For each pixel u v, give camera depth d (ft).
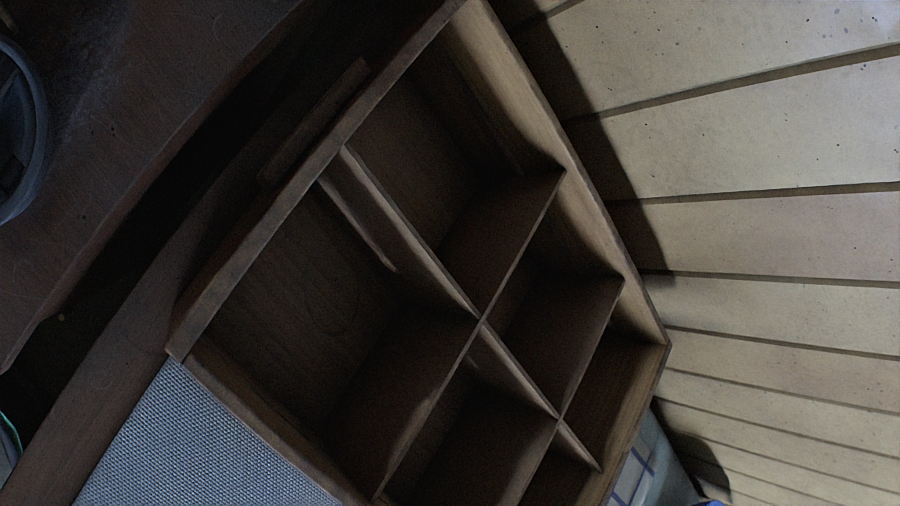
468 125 1.443
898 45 0.634
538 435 1.280
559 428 1.321
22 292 0.632
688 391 2.077
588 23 1.146
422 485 1.471
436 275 1.088
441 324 1.214
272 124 1.264
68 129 0.676
